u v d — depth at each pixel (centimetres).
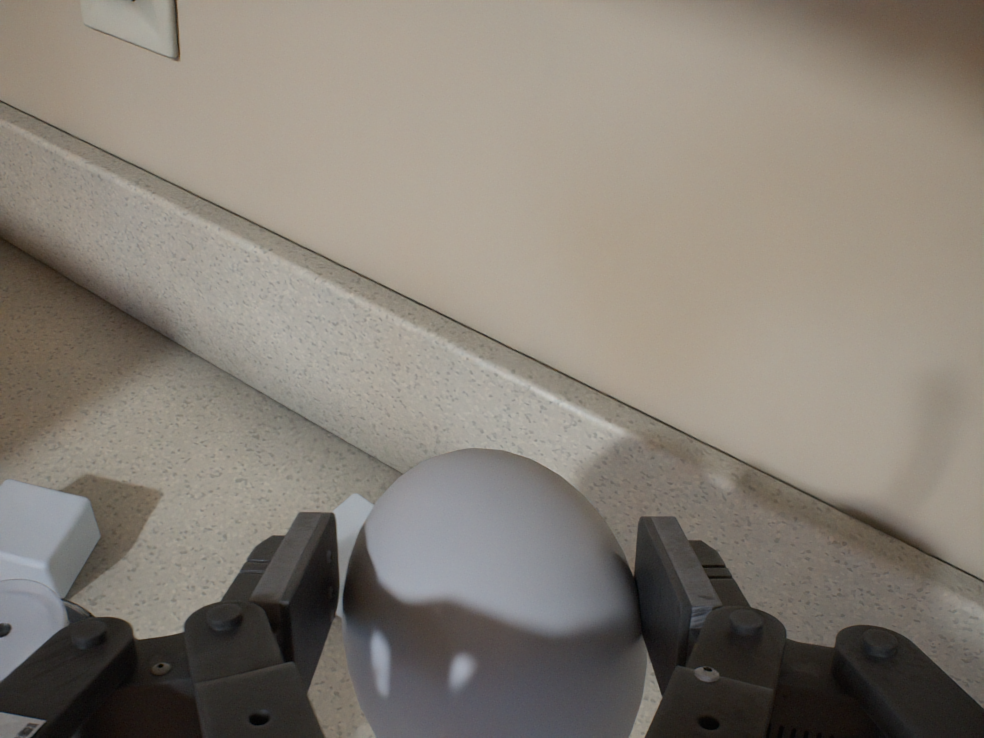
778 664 10.0
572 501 15.0
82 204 42.2
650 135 26.4
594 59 26.0
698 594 12.0
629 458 31.7
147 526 35.2
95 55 38.6
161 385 42.2
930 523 28.8
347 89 31.8
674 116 25.6
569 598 13.4
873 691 9.5
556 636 13.1
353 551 15.3
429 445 37.8
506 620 13.0
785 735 10.5
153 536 34.9
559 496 14.9
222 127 36.7
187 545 34.9
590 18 25.2
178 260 40.2
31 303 45.4
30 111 44.2
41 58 41.0
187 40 34.8
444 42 28.4
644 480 31.9
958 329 24.5
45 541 30.3
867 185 23.6
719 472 30.3
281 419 41.9
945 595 27.4
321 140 34.0
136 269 42.8
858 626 10.9
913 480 28.2
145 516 35.6
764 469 31.5
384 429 38.9
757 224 26.2
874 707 9.4
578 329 32.5
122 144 41.3
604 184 28.3
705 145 25.6
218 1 32.6
